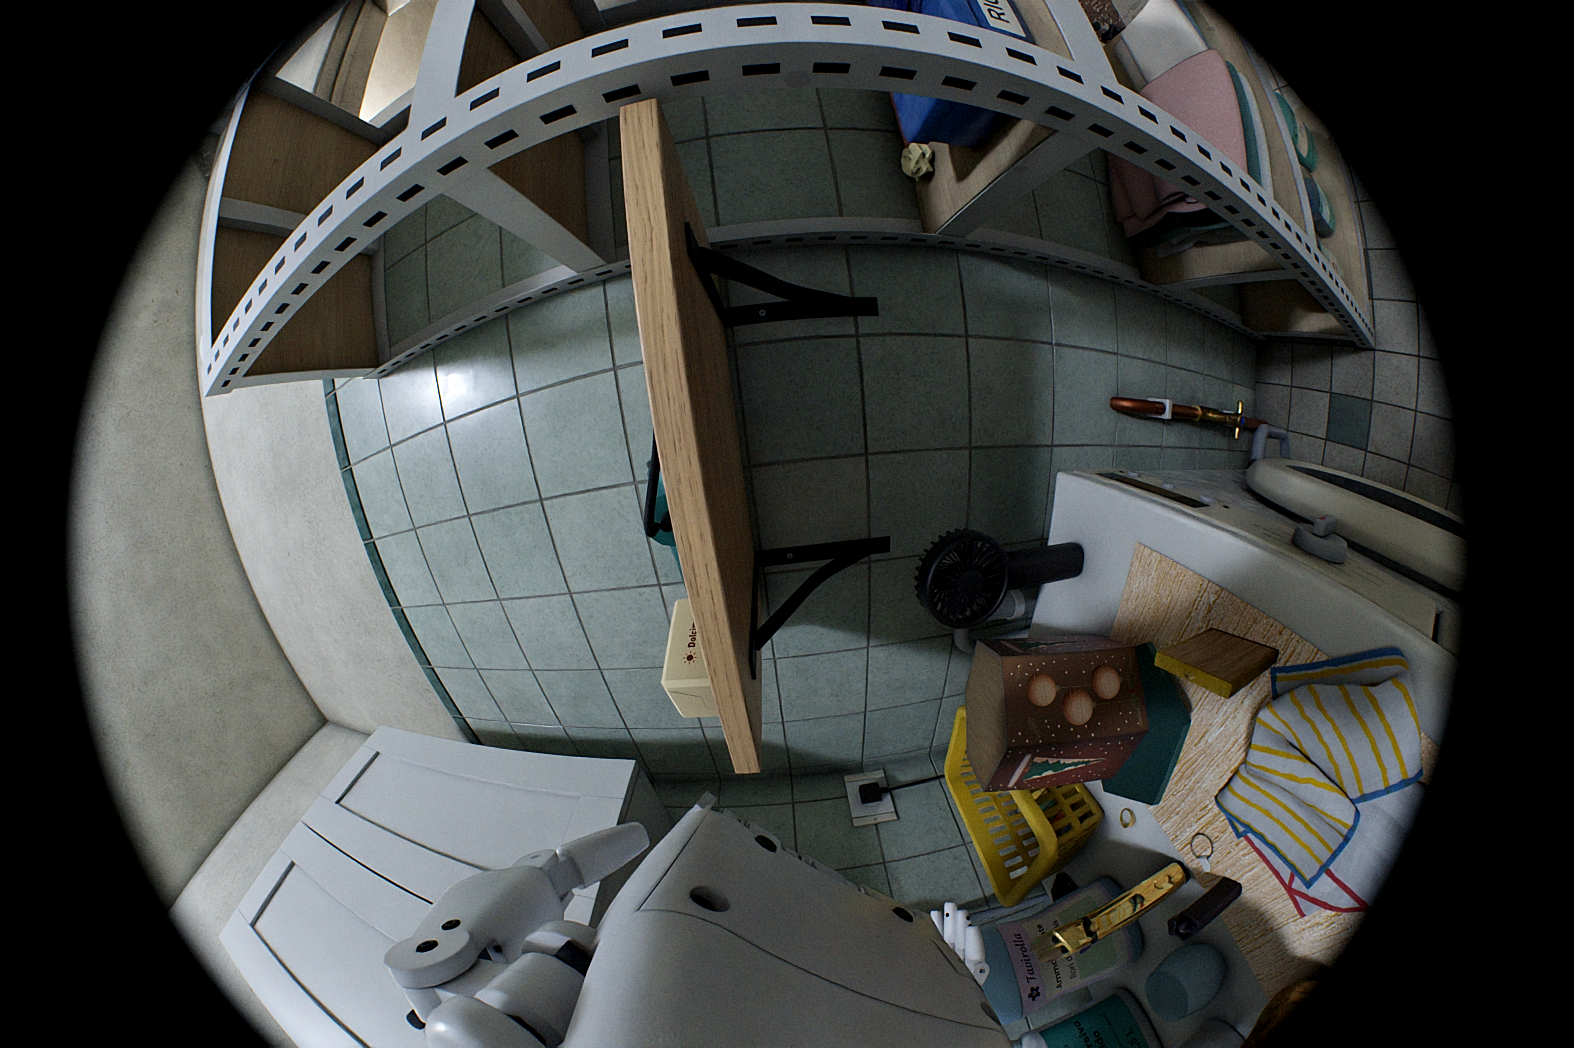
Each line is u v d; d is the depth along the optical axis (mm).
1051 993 129
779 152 301
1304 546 94
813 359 408
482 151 104
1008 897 263
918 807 571
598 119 114
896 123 275
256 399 335
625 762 481
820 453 451
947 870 443
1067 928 136
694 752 657
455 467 443
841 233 323
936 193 277
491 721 646
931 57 78
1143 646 212
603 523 481
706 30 72
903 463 456
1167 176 97
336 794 320
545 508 471
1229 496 218
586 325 382
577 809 399
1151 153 85
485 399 408
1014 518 484
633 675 581
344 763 605
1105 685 219
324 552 490
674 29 71
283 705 575
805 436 443
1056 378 405
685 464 181
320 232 84
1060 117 93
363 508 458
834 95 260
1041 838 236
